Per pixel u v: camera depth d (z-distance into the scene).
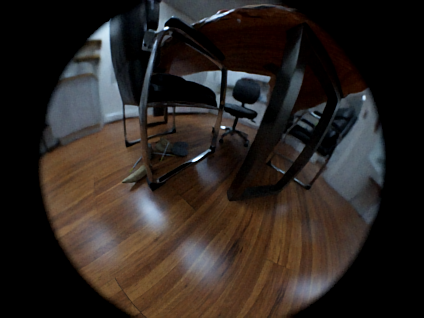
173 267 0.153
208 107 0.432
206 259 0.197
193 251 0.213
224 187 0.486
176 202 0.356
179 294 0.082
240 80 0.913
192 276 0.142
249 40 0.138
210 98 0.469
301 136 0.545
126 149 0.552
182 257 0.188
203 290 0.106
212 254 0.215
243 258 0.206
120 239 0.153
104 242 0.109
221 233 0.285
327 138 0.397
